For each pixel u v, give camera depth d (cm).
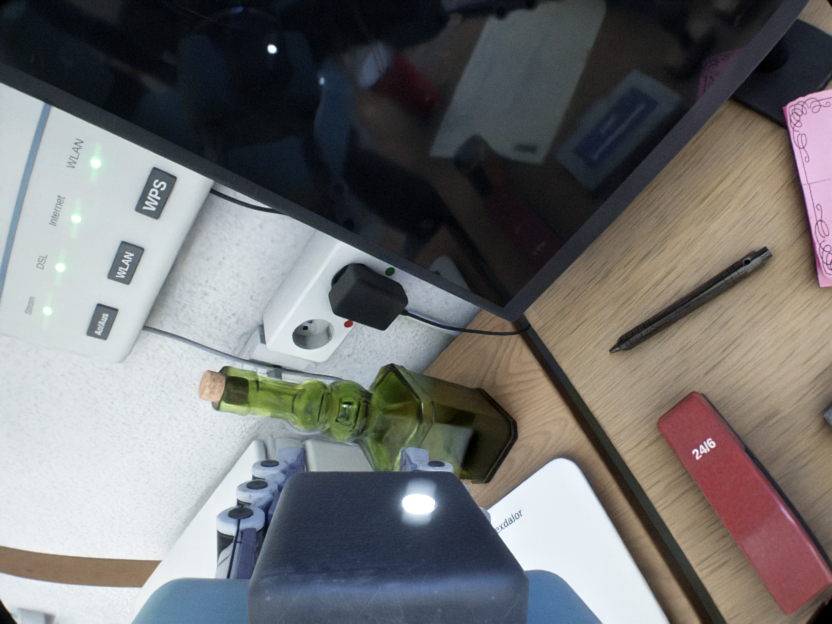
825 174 25.4
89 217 26.3
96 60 11.4
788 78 28.8
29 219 24.8
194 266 35.8
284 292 38.8
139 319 32.9
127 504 54.8
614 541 30.6
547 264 24.1
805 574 18.4
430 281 22.0
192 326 39.7
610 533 31.0
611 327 35.6
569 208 21.8
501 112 17.1
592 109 18.3
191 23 11.7
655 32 16.7
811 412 23.8
